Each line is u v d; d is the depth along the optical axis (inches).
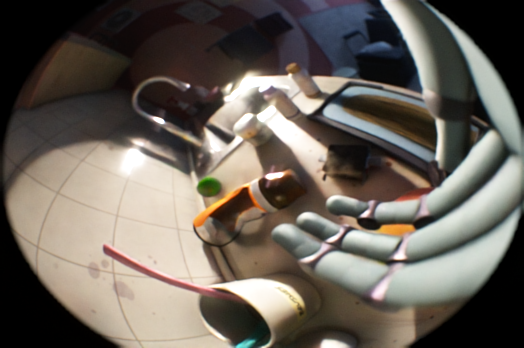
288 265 6.57
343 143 8.29
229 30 26.23
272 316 2.58
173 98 32.98
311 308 3.63
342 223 6.28
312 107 11.39
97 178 6.90
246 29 25.61
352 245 2.10
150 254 5.95
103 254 3.72
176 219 10.00
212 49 29.39
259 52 32.40
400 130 5.85
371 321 2.25
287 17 26.47
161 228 8.25
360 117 7.80
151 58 23.98
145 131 17.97
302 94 13.14
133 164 11.23
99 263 3.12
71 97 7.40
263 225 8.81
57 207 2.97
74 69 4.27
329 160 7.06
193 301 4.66
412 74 33.72
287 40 33.83
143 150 14.18
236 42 28.19
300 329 3.56
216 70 34.59
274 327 2.13
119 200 7.34
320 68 45.36
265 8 22.08
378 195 5.86
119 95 20.05
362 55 35.15
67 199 3.89
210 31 24.66
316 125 10.22
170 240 7.90
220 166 15.06
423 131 4.95
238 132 11.47
